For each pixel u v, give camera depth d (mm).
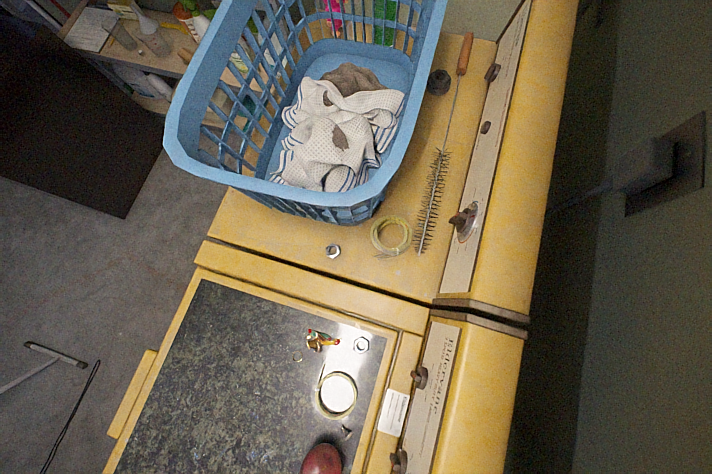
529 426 552
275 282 624
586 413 424
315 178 592
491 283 440
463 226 534
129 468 541
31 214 1740
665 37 482
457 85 711
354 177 649
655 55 494
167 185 1748
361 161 589
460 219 539
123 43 1370
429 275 612
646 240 405
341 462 527
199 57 468
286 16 644
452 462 381
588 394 430
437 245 629
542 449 497
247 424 551
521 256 449
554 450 468
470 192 594
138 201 1728
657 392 331
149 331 1520
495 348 415
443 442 390
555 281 603
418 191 665
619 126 537
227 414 557
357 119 606
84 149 1406
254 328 598
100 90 1405
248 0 534
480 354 414
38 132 1226
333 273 626
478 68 748
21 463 1383
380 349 575
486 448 383
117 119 1514
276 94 757
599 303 461
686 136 383
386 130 699
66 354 1509
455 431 390
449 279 552
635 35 568
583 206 579
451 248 598
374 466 525
